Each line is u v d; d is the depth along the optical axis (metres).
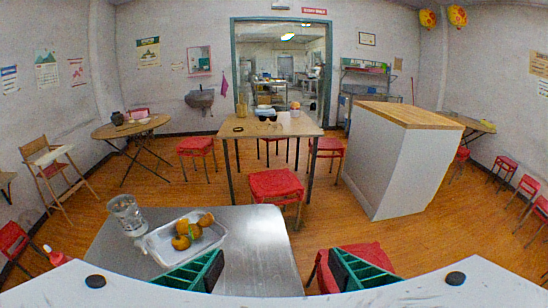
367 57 2.968
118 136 1.468
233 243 0.522
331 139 1.956
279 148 2.863
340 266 0.079
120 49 2.589
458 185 1.701
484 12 1.067
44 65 1.210
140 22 2.409
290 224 1.483
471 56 1.745
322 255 0.729
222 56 2.870
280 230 0.568
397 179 1.217
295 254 1.204
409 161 1.148
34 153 1.233
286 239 0.533
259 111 1.801
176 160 2.573
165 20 2.462
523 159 1.138
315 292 0.909
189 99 2.829
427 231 1.207
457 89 2.255
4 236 0.498
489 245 0.828
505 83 1.279
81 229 1.266
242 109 1.769
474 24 1.390
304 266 1.103
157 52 2.718
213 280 0.081
